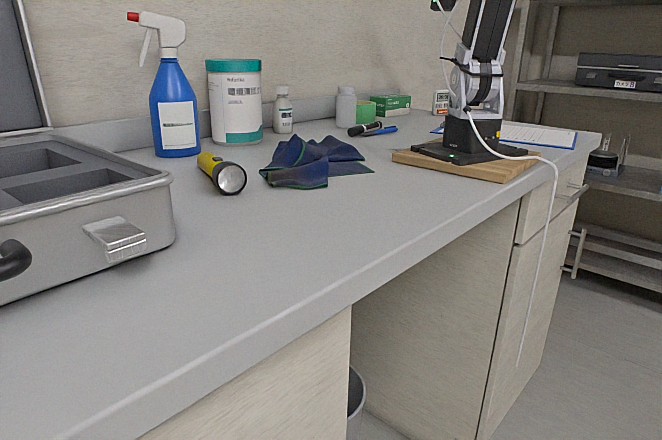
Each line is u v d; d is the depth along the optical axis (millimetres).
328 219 549
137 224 422
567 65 2273
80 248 385
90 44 779
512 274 935
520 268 940
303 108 1186
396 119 1271
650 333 1760
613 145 2230
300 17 1122
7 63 577
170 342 321
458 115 777
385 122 1219
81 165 488
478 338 1029
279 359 402
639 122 2131
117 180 471
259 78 903
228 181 632
